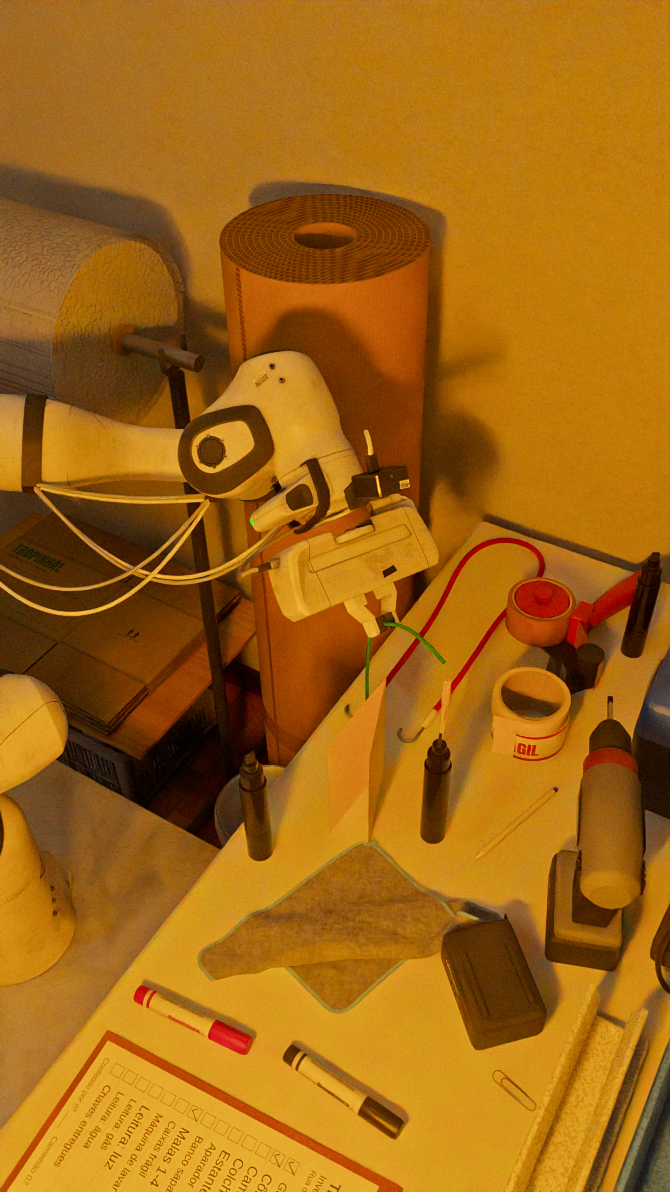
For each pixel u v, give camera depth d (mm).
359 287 1247
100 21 1522
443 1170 950
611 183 1279
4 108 1720
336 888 1161
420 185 1413
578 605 1417
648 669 1401
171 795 2167
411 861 1189
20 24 1600
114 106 1601
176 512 2137
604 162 1268
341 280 1240
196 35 1454
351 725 1147
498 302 1459
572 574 1543
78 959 1260
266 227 1354
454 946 1058
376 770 1196
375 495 1032
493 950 1054
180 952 1111
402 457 1464
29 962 1231
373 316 1281
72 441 1168
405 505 1175
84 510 2307
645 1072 1012
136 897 1321
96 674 1929
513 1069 1016
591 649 1355
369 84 1365
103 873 1347
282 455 1099
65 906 1280
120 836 1388
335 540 1097
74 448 1172
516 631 1430
